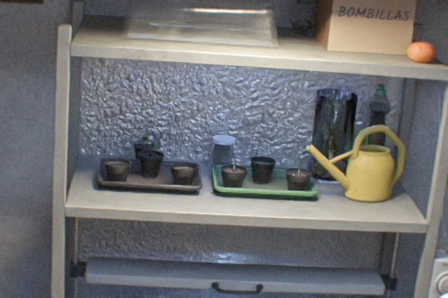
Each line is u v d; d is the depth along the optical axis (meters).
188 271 2.595
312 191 2.496
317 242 2.834
